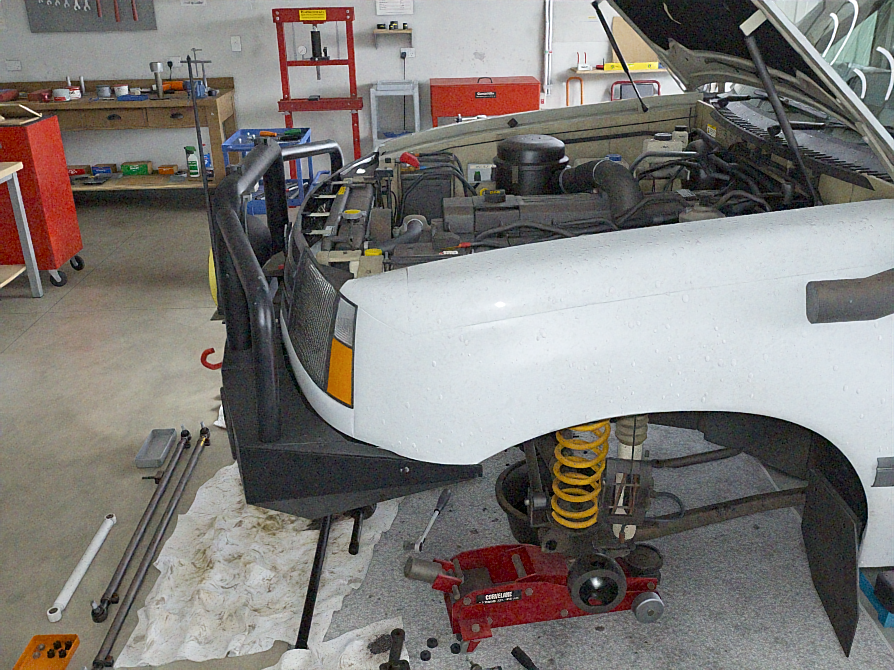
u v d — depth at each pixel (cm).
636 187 225.3
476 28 684.2
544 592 232.4
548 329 155.1
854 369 157.9
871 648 228.3
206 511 292.8
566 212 235.0
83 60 681.9
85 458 328.2
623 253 156.6
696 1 212.6
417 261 188.2
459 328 155.6
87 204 706.2
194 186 661.1
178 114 637.6
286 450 169.1
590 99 709.8
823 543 192.3
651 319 154.9
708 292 155.0
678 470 311.6
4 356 420.0
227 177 209.7
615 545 218.1
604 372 155.2
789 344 155.7
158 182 668.5
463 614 229.3
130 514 293.1
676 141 281.0
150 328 450.3
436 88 650.7
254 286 164.7
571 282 154.4
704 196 191.1
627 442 209.8
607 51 695.2
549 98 708.1
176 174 682.0
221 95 651.1
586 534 220.4
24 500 302.3
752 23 155.4
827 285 150.2
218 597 249.7
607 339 154.5
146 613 240.3
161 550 274.2
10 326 456.8
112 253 576.7
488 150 307.7
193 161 681.6
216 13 672.1
